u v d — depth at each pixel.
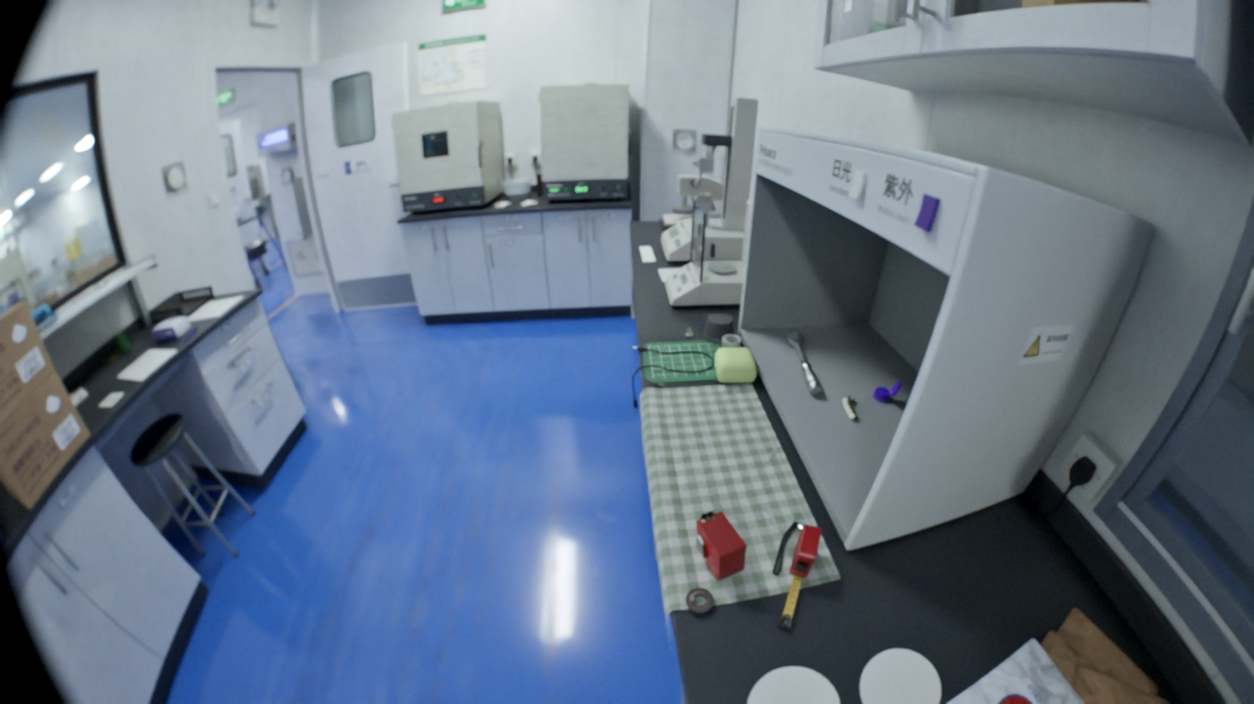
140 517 0.456
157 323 0.863
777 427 0.817
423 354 2.380
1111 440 0.488
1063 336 0.431
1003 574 0.504
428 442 1.730
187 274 1.118
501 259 2.577
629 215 2.631
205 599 0.657
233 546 0.909
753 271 1.035
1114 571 0.425
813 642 0.439
